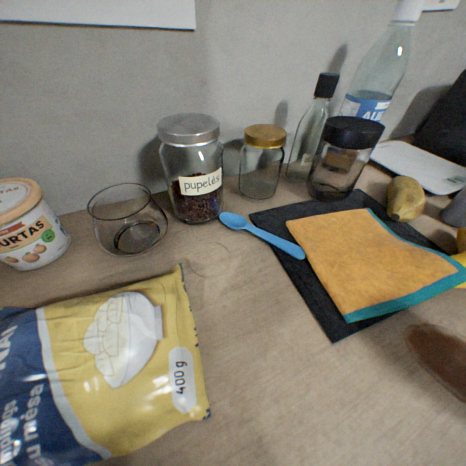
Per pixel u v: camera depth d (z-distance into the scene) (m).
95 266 0.276
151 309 0.200
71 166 0.309
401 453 0.159
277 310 0.237
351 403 0.180
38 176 0.300
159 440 0.162
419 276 0.243
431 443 0.163
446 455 0.159
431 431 0.168
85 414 0.146
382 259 0.274
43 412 0.141
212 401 0.179
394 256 0.268
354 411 0.176
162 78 0.283
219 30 0.274
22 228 0.231
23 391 0.148
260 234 0.309
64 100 0.256
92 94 0.263
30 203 0.229
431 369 0.199
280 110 0.395
